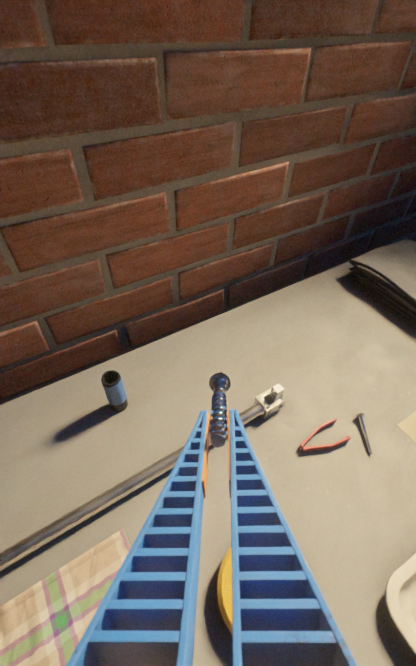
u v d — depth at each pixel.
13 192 0.374
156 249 0.528
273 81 0.452
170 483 0.153
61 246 0.442
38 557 0.366
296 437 0.471
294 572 0.114
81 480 0.422
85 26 0.319
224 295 0.697
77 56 0.331
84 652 0.100
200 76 0.399
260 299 0.668
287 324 0.622
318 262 0.804
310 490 0.423
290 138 0.530
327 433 0.476
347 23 0.456
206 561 0.368
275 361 0.562
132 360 0.553
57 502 0.404
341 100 0.537
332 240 0.778
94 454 0.445
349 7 0.443
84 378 0.526
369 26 0.477
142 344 0.659
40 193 0.389
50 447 0.449
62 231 0.431
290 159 0.559
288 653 0.100
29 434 0.461
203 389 0.520
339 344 0.593
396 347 0.592
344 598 0.350
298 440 0.468
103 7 0.317
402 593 0.348
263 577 0.113
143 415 0.486
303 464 0.445
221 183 0.513
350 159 0.635
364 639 0.329
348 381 0.539
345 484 0.429
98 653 0.104
